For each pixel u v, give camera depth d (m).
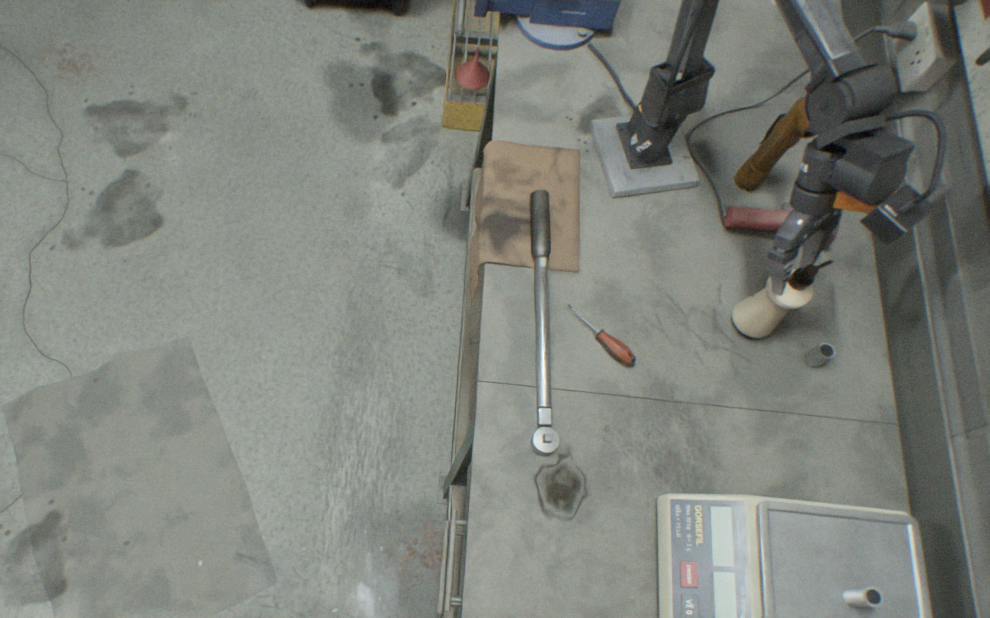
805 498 1.074
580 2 1.292
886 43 1.245
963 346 1.013
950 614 0.974
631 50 1.356
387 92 2.390
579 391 1.132
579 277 1.197
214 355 2.081
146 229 2.220
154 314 2.124
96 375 2.061
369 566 1.885
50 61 2.438
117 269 2.174
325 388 2.047
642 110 1.158
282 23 2.491
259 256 2.187
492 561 1.045
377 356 2.079
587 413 1.119
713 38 1.365
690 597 0.970
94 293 2.148
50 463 1.976
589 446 1.101
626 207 1.241
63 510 1.934
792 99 1.317
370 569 1.882
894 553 0.948
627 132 1.265
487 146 1.288
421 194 2.259
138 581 1.872
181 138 2.332
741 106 1.303
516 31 1.371
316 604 1.854
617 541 1.054
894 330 1.141
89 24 2.492
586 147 1.283
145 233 2.215
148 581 1.872
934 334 1.070
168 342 2.094
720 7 1.390
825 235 1.010
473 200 2.001
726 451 1.098
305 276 2.164
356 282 2.157
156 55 2.445
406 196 2.256
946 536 0.994
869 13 1.297
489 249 1.207
